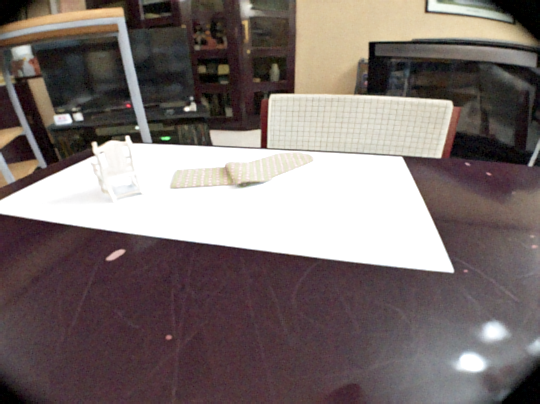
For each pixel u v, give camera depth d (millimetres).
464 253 238
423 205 316
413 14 2094
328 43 2417
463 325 172
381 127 665
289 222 291
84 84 1766
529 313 174
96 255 248
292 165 432
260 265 233
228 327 179
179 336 173
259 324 181
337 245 255
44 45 1541
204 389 142
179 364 156
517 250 237
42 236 276
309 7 2265
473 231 268
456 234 264
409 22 2143
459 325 172
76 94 1782
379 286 208
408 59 841
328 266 230
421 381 140
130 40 1710
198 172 415
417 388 137
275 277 220
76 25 830
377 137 678
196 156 487
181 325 181
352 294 202
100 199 348
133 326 180
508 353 148
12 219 308
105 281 218
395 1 2067
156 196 352
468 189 352
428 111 621
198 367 154
